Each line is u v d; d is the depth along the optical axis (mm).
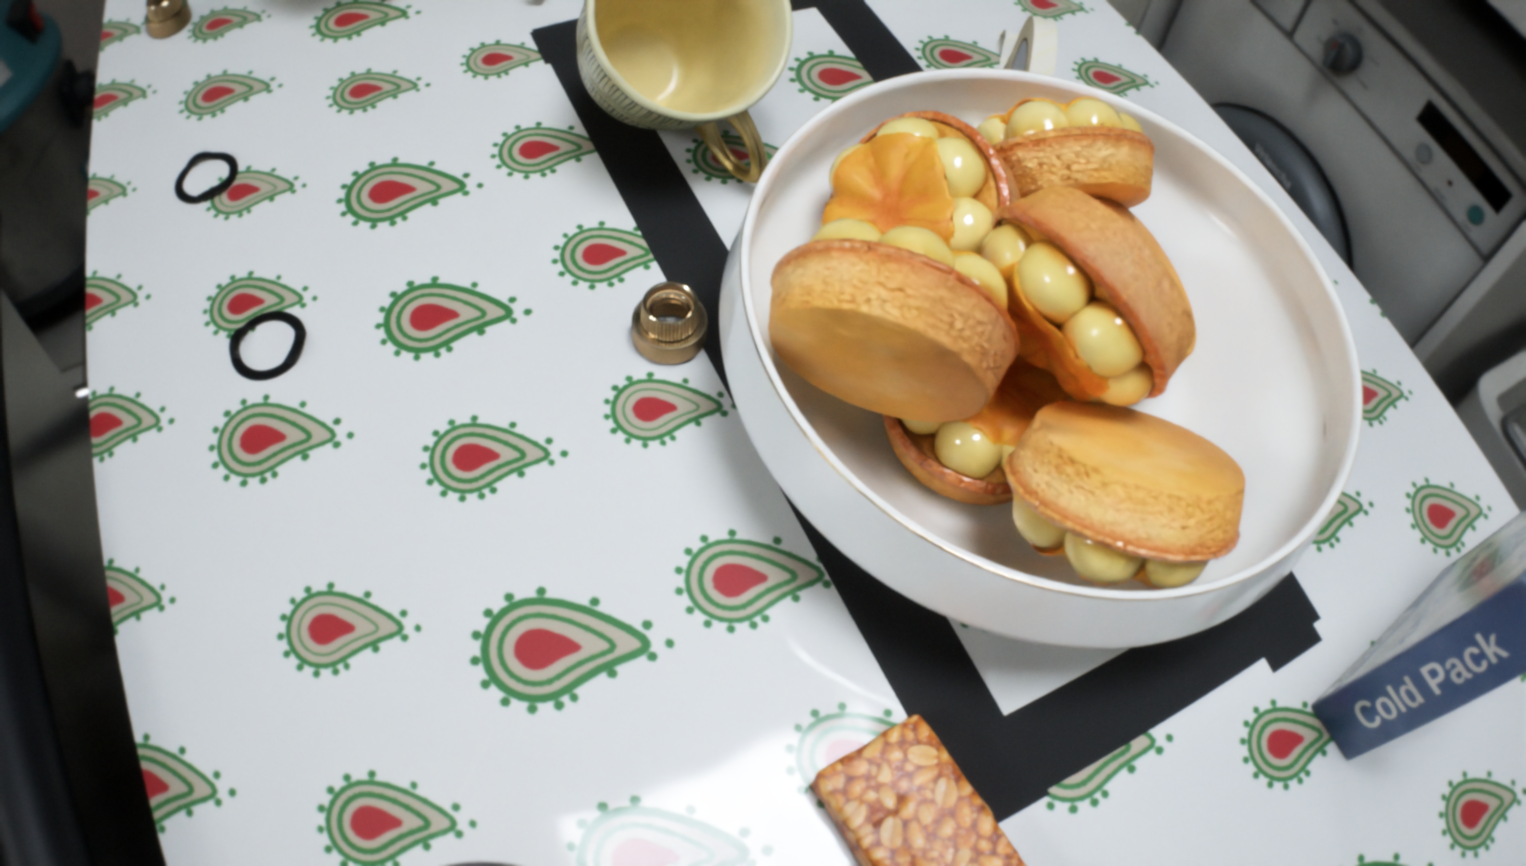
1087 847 318
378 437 370
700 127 449
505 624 339
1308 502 347
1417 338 944
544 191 444
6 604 278
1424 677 291
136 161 433
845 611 357
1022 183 371
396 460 366
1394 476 417
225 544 338
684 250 434
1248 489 368
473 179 444
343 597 335
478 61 488
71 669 485
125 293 390
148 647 312
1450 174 830
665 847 306
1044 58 430
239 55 480
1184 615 297
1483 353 1071
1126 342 290
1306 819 328
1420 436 432
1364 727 326
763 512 373
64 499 585
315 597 334
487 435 377
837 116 385
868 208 369
